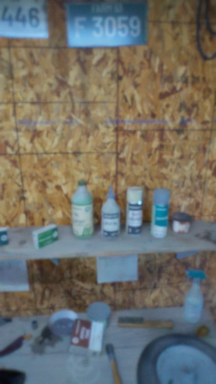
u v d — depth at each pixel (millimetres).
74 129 1078
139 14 960
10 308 1337
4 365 1080
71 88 1026
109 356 1092
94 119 1072
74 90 1029
